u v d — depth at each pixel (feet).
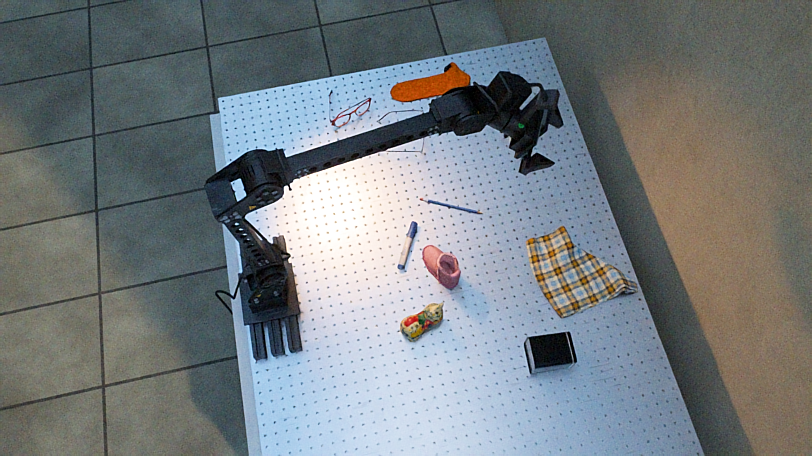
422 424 5.183
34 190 9.038
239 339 5.491
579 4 7.060
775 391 4.978
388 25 10.092
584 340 5.431
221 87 9.678
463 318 5.523
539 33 8.489
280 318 5.548
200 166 9.149
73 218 8.857
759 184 4.648
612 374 5.316
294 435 5.164
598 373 5.321
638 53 5.995
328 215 5.926
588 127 7.524
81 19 10.235
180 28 10.132
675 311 6.334
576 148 6.164
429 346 5.432
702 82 5.082
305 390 5.303
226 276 8.489
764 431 5.239
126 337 8.186
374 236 5.836
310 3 10.291
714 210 5.290
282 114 6.367
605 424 5.161
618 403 5.224
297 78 9.721
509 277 5.665
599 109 7.114
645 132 6.179
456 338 5.455
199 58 9.897
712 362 5.832
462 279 5.661
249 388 5.326
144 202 8.937
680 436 5.116
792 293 4.538
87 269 8.558
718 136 5.021
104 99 9.625
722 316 5.505
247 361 5.415
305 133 6.276
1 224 8.838
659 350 5.388
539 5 8.275
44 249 8.682
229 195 3.942
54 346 8.154
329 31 10.063
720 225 5.249
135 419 7.785
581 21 7.101
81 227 8.802
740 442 5.642
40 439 7.710
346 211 5.939
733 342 5.420
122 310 8.327
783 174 4.374
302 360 5.401
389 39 9.984
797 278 4.453
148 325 8.243
